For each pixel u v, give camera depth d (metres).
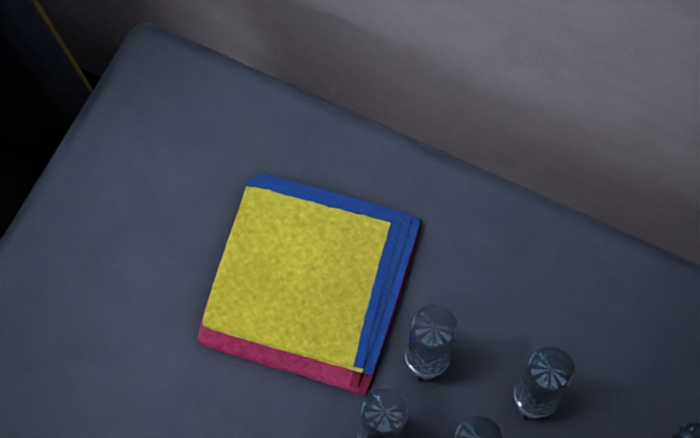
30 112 1.398
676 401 1.028
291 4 1.258
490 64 1.191
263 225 1.057
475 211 1.080
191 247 1.064
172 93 1.112
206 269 1.058
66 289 1.049
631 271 1.065
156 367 1.029
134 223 1.070
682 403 1.028
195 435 1.010
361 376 1.022
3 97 1.390
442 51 1.209
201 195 1.080
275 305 1.034
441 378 1.030
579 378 1.033
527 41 1.132
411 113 1.339
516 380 1.031
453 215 1.079
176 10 1.375
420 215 1.078
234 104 1.110
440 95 1.280
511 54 1.161
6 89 1.346
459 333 1.044
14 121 1.483
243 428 1.013
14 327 1.037
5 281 1.051
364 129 1.105
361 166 1.092
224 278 1.040
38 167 1.685
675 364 1.038
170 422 1.014
